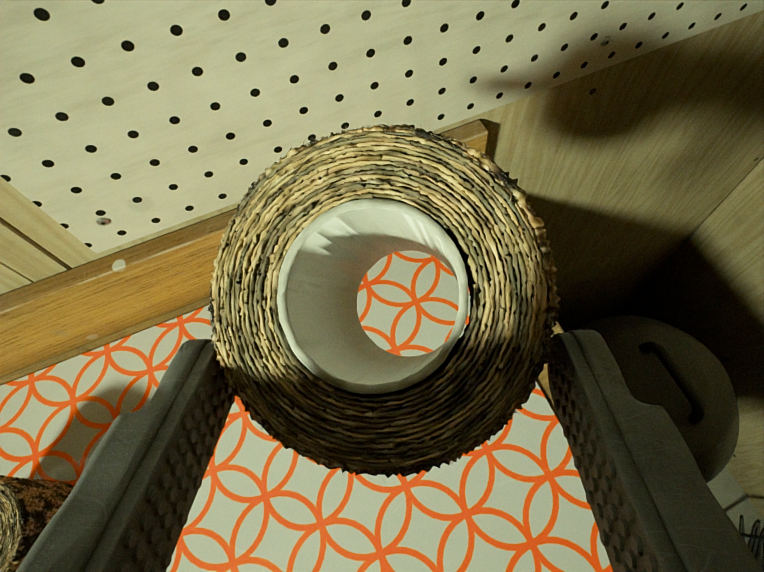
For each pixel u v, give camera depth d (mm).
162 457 94
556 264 833
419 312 442
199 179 334
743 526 1108
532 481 372
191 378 111
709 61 495
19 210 328
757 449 1049
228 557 364
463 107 376
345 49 293
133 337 452
